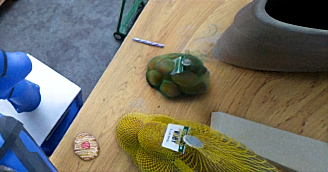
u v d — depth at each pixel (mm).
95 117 743
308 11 688
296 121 642
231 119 628
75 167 686
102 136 707
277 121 643
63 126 1294
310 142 605
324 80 675
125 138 613
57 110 909
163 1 887
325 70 650
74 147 710
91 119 744
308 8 682
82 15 1931
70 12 1991
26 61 647
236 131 617
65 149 722
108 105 750
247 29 583
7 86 649
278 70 677
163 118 609
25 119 932
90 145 692
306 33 537
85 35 1817
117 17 1809
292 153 598
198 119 659
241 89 679
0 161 259
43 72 1020
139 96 733
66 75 1687
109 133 705
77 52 1759
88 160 685
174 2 870
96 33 1794
